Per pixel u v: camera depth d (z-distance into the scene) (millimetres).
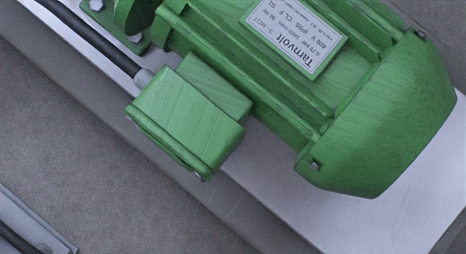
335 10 722
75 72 972
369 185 729
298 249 955
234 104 735
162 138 722
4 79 1031
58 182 1020
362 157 705
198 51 740
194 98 726
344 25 702
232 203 959
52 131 1026
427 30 981
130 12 738
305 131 711
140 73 763
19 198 1018
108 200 1018
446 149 936
